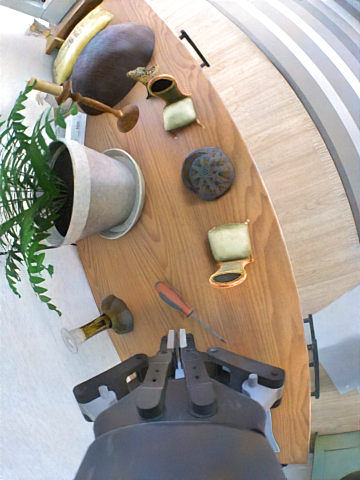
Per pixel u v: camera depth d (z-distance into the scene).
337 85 0.416
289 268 0.207
